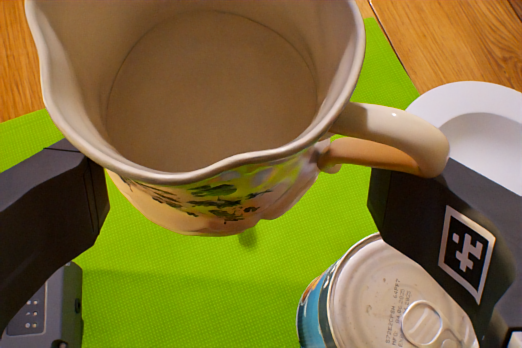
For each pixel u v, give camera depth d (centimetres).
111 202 37.4
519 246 8.8
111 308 34.4
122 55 15.1
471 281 10.4
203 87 17.9
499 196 10.5
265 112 17.8
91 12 11.7
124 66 16.5
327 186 39.2
